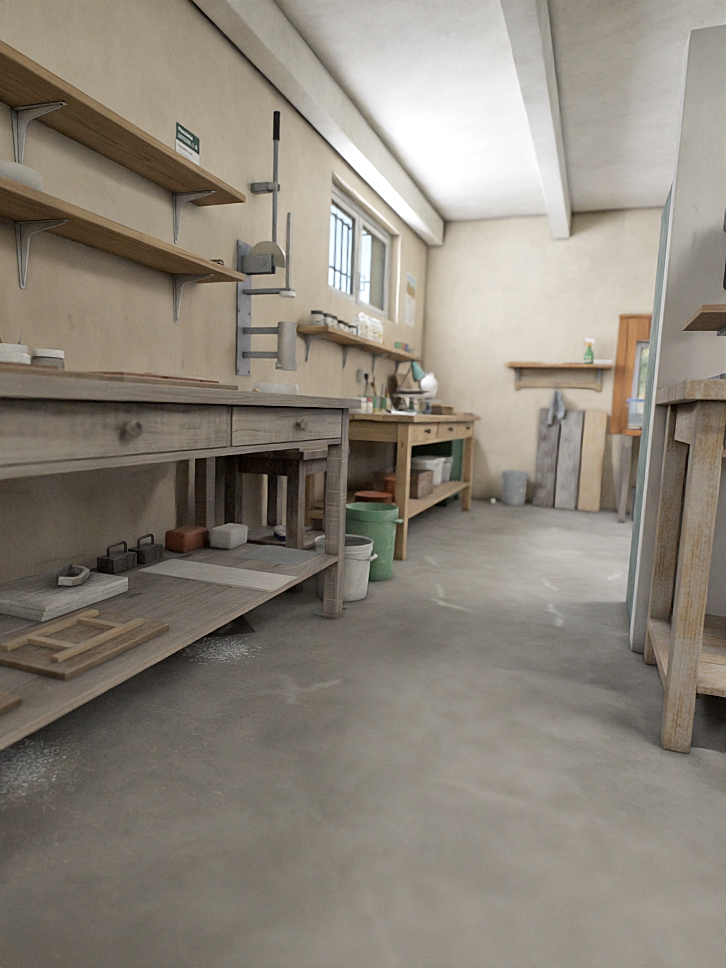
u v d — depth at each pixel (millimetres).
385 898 1030
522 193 4845
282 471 2664
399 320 5112
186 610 1667
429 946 941
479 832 1200
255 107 2842
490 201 5055
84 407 1127
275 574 2047
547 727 1613
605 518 4974
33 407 1025
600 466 5291
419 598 2679
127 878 1052
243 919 977
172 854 1112
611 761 1465
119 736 1495
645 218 5063
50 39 1801
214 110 2557
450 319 5704
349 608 2511
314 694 1750
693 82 1917
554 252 5332
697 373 1996
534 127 3267
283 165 3124
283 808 1250
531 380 5509
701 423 1422
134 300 2207
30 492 1858
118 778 1329
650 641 2041
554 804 1295
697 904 1041
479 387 5676
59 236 1884
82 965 888
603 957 933
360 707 1684
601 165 4250
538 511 5208
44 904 992
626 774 1413
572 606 2645
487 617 2463
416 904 1020
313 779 1351
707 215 1941
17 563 1835
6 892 1013
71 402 1098
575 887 1069
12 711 1101
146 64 2171
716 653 1686
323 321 3395
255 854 1120
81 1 1893
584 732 1594
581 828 1223
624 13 2643
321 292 3660
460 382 5732
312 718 1615
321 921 979
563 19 2698
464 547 3720
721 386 1370
